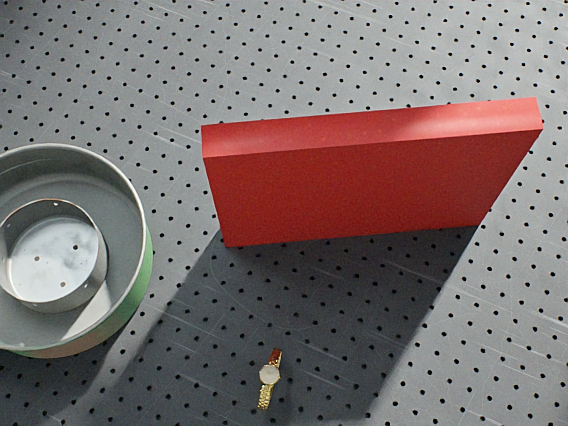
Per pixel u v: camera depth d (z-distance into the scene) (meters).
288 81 1.053
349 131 0.726
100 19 1.093
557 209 0.981
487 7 1.097
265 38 1.080
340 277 0.949
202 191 0.993
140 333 0.925
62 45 1.077
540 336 0.921
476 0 1.101
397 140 0.722
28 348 0.830
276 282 0.948
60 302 0.895
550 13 1.092
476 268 0.953
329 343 0.919
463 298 0.939
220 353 0.915
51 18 1.094
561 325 0.925
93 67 1.064
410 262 0.956
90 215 0.981
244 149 0.720
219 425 0.885
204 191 0.996
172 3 1.103
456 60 1.064
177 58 1.068
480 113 0.733
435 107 0.735
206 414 0.901
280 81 1.054
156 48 1.075
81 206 0.985
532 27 1.084
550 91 1.051
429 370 0.909
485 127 0.727
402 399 0.894
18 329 0.926
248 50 1.072
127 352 0.917
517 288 0.943
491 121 0.729
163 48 1.075
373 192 0.837
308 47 1.074
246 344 0.919
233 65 1.063
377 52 1.070
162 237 0.983
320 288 0.944
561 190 0.991
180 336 0.923
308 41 1.077
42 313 0.934
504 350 0.915
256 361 0.912
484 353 0.914
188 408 0.892
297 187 0.805
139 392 0.899
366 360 0.911
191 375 0.906
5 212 0.983
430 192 0.853
